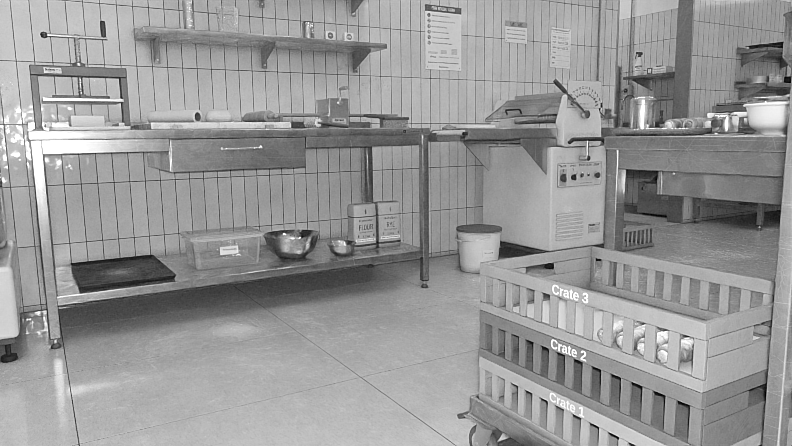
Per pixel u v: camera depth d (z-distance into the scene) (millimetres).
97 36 2846
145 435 1786
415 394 2042
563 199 3880
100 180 3181
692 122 1717
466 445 1702
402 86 4032
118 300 3283
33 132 2398
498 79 4432
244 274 2912
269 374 2231
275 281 3665
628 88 6968
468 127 3743
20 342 2623
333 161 3843
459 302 3151
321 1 3678
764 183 1648
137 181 3274
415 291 3385
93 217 3185
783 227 862
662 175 1919
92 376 2236
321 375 2215
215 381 2174
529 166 3964
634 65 6954
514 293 1580
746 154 1453
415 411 1916
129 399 2034
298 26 3623
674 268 1489
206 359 2391
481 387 1565
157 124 2640
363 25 3837
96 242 3206
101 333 2729
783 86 5793
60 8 2999
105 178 3192
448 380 2154
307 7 3638
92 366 2334
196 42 3277
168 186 3356
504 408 1488
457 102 4273
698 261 4061
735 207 5439
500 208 4248
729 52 5803
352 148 3900
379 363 2324
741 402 1097
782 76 6312
